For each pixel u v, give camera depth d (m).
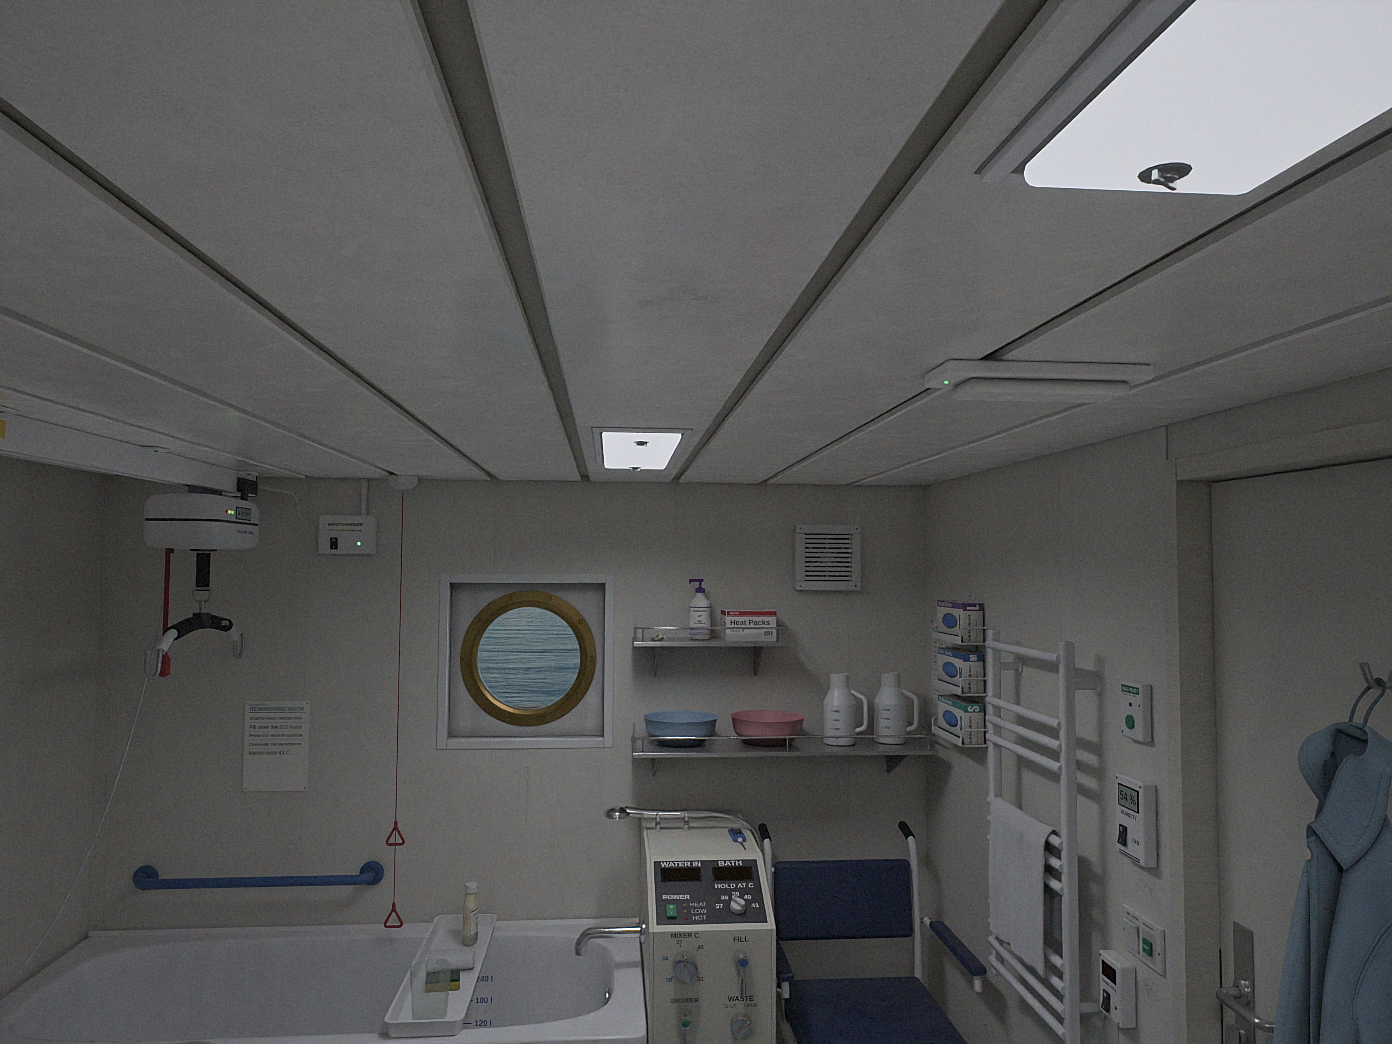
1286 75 0.521
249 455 2.579
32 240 0.866
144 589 3.186
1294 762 1.644
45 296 1.048
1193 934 1.836
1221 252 0.878
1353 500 1.519
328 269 0.945
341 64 0.557
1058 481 2.399
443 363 1.384
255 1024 3.044
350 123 0.632
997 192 0.741
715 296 1.031
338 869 3.193
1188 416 1.822
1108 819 2.142
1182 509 1.878
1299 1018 1.380
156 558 3.194
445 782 3.236
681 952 2.530
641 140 0.654
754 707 3.337
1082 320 1.122
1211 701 1.863
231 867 3.164
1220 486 1.851
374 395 1.677
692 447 2.344
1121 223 0.806
